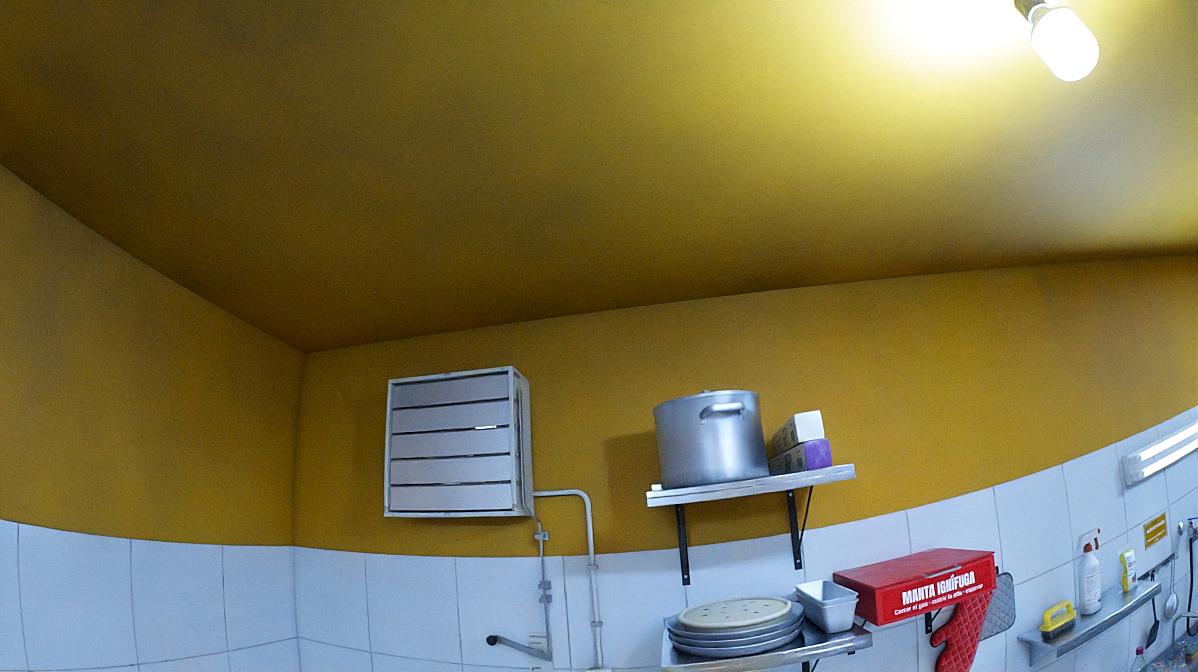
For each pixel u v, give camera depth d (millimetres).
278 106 590
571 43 586
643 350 1401
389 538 1310
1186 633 633
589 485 1289
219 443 1110
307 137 669
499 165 818
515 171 839
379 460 1402
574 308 1430
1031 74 553
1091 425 1063
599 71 639
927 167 845
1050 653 848
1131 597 705
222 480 1094
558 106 699
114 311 777
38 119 378
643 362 1388
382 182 815
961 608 954
